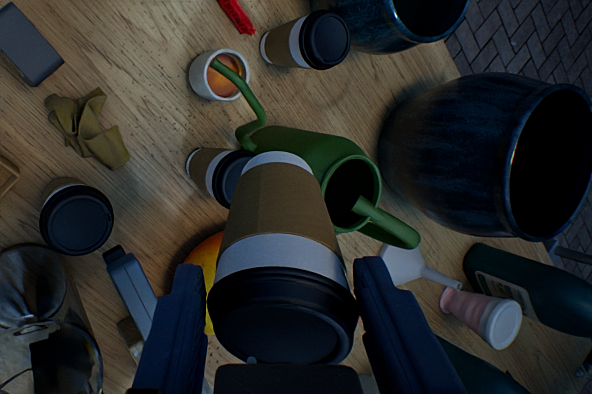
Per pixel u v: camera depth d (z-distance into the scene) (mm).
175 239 519
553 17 2254
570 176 560
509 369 901
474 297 717
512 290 703
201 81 447
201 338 173
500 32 2088
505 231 509
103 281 487
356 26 473
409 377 118
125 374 517
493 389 595
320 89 579
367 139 630
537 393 969
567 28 2323
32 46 342
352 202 499
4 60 411
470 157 491
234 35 512
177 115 496
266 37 510
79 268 473
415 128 555
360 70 604
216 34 502
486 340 678
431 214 563
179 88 492
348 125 610
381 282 156
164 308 161
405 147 567
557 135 577
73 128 436
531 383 950
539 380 964
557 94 528
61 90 437
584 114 528
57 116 416
